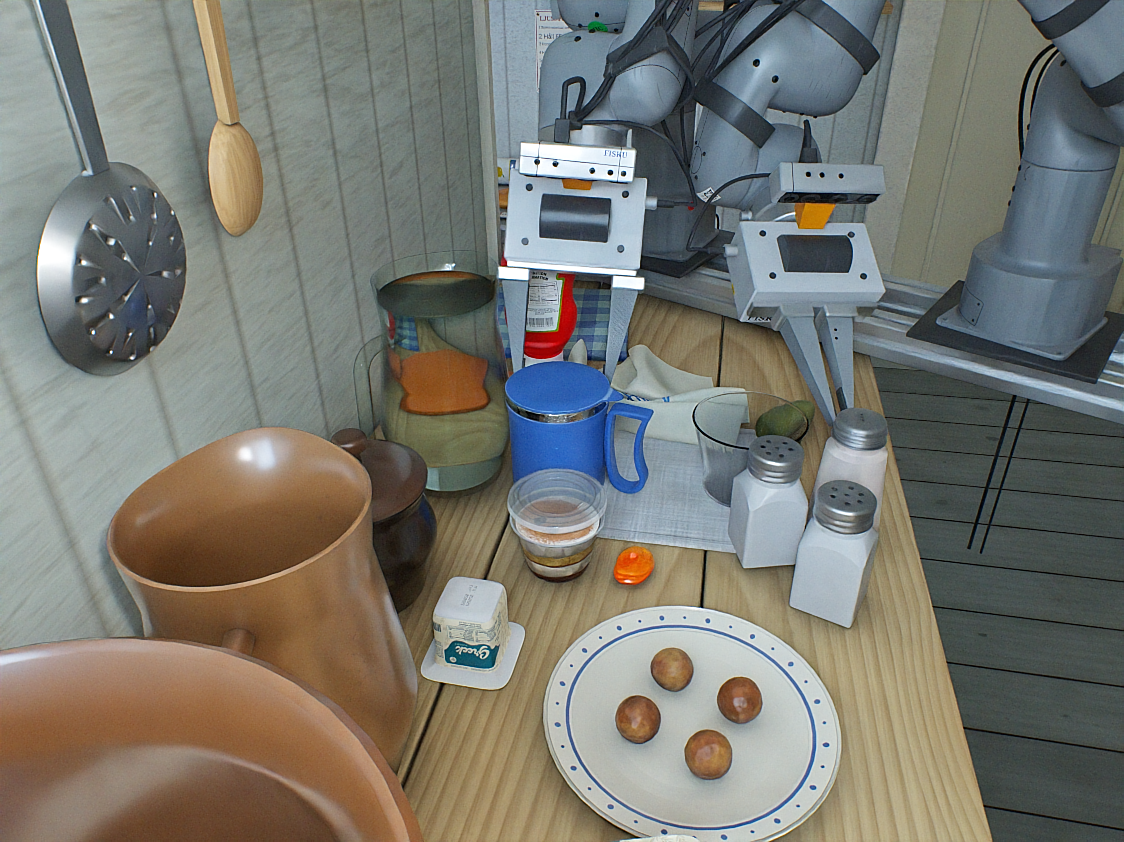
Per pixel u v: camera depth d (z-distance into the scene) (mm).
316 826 271
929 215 2621
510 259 733
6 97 397
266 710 260
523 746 531
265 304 634
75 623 470
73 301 406
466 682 573
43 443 436
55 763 283
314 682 409
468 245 1122
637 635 590
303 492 478
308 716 248
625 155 657
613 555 683
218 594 366
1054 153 811
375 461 602
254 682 259
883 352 957
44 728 276
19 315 415
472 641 563
